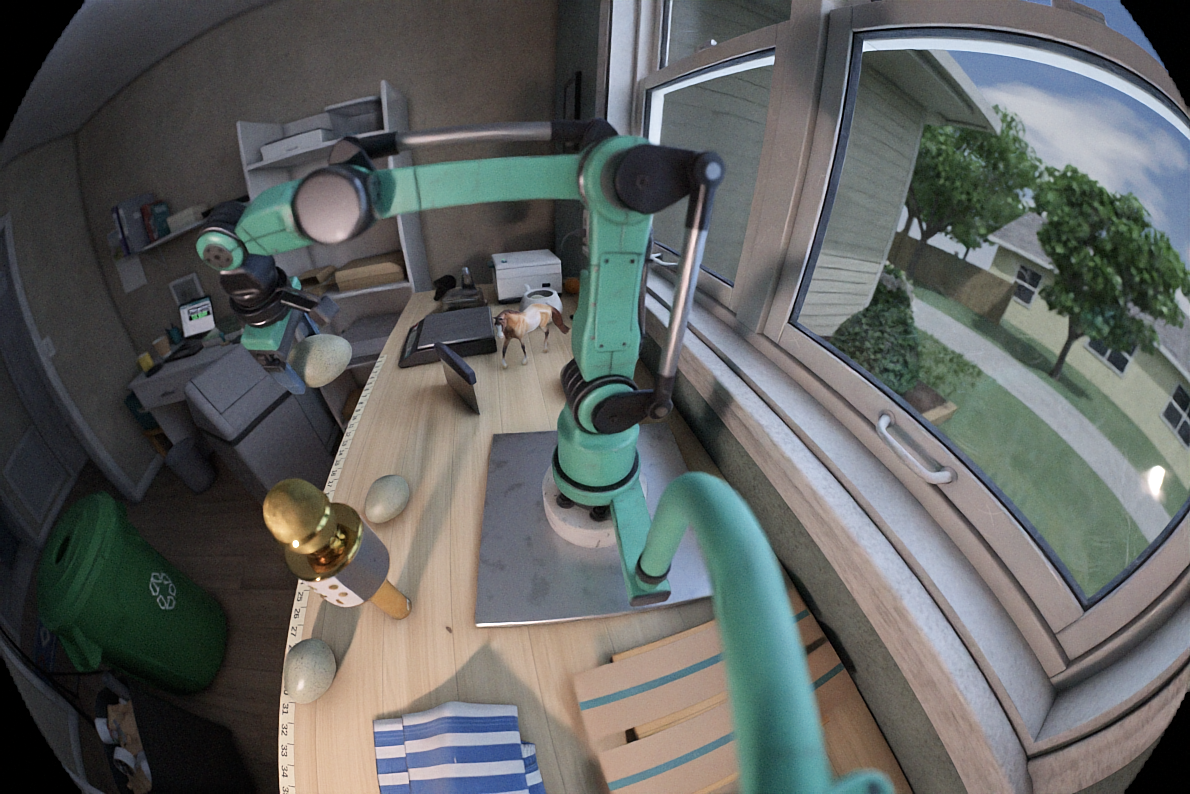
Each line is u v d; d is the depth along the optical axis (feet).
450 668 0.942
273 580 3.198
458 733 0.686
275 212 0.461
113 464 2.655
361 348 4.738
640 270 0.834
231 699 1.769
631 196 0.628
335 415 5.198
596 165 0.621
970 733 0.328
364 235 4.643
